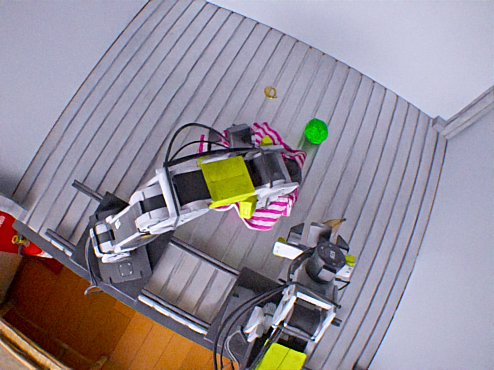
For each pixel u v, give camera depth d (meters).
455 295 0.598
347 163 0.936
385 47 0.850
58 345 1.503
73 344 1.508
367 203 0.907
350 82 1.002
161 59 1.016
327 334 0.820
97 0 0.830
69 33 0.806
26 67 0.722
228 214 0.901
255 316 0.688
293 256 0.668
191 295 0.849
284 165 0.637
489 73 0.656
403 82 0.929
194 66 1.023
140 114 0.969
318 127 0.943
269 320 0.651
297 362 0.488
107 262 0.834
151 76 1.006
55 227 0.889
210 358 1.508
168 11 1.071
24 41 0.666
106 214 0.863
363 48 0.909
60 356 1.365
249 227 0.866
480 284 0.525
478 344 0.436
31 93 0.792
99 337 1.522
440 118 0.940
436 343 0.573
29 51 0.701
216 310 0.851
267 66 1.024
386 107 0.983
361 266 0.864
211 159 0.710
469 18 0.567
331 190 0.916
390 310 0.831
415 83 0.898
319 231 0.605
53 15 0.707
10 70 0.673
